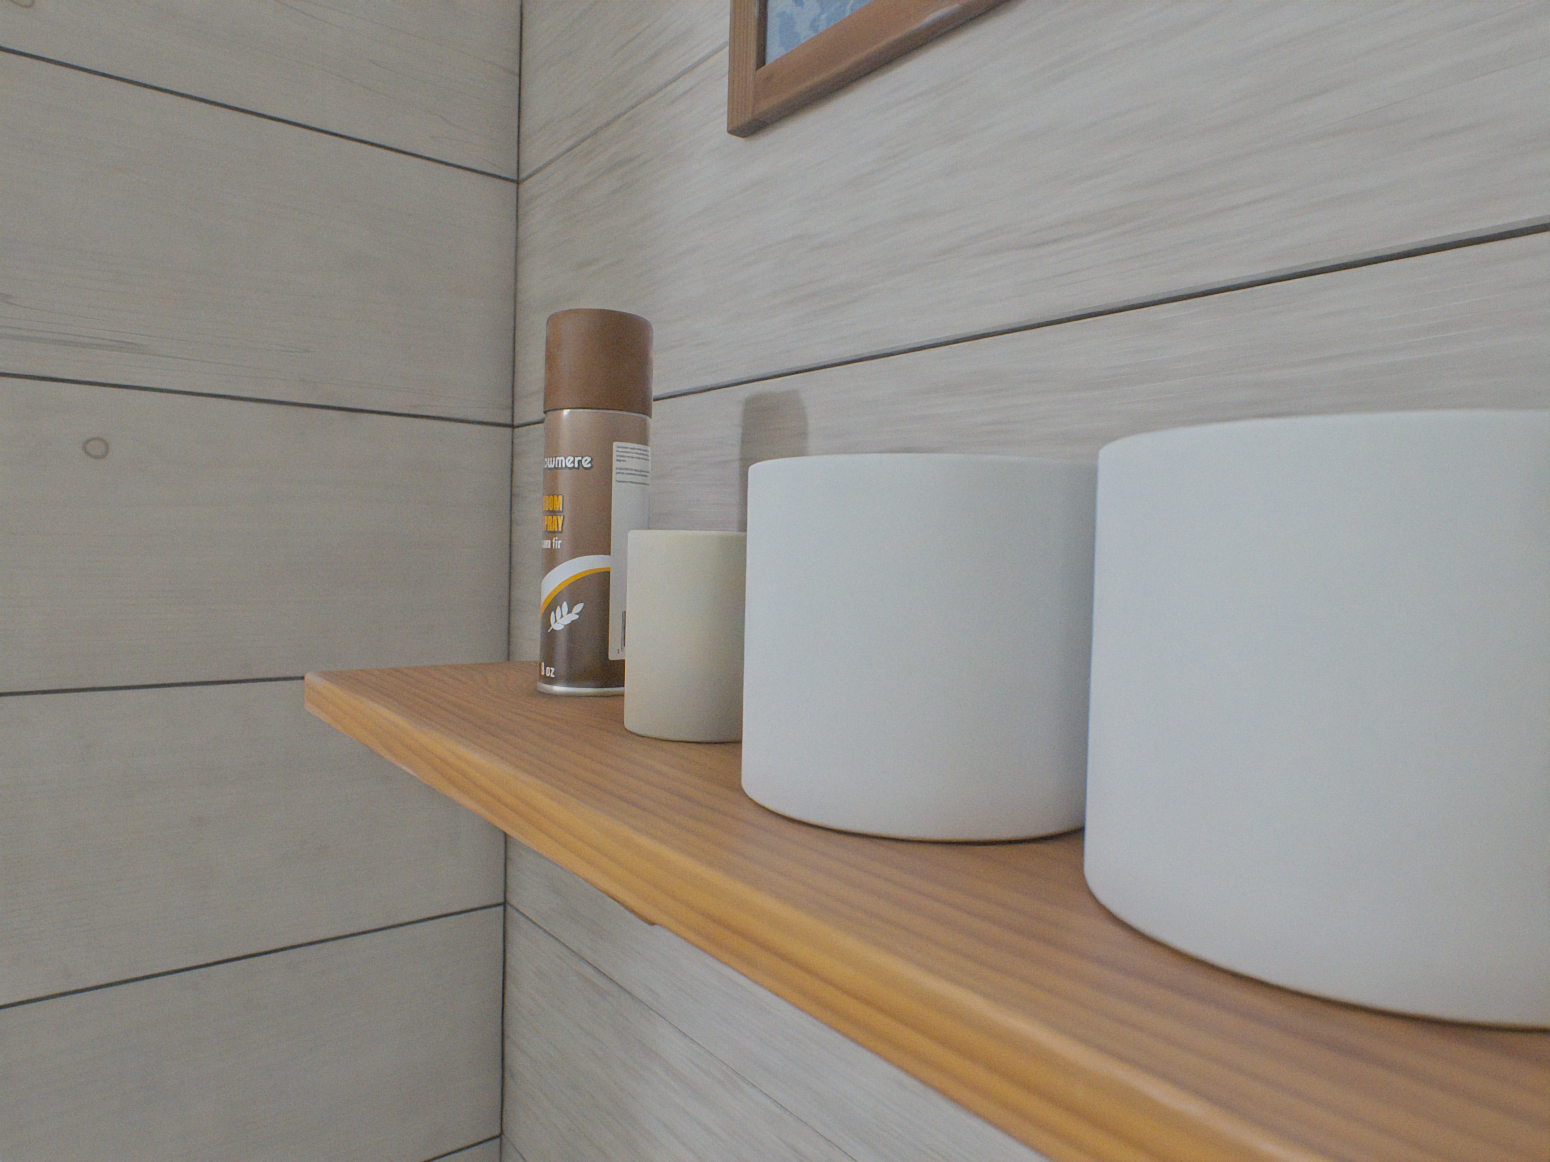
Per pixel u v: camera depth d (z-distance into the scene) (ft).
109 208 2.085
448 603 2.571
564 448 1.582
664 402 2.056
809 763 0.873
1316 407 1.033
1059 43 1.285
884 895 0.707
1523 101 0.889
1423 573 0.523
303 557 2.351
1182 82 1.150
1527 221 0.889
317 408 2.356
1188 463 0.608
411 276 2.477
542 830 0.991
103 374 2.092
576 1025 2.377
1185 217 1.147
